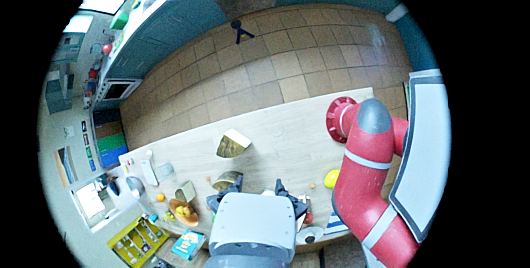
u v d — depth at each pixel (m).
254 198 0.172
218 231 0.111
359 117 0.205
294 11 1.055
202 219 0.842
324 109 0.496
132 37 0.780
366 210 0.160
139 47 1.018
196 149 0.704
